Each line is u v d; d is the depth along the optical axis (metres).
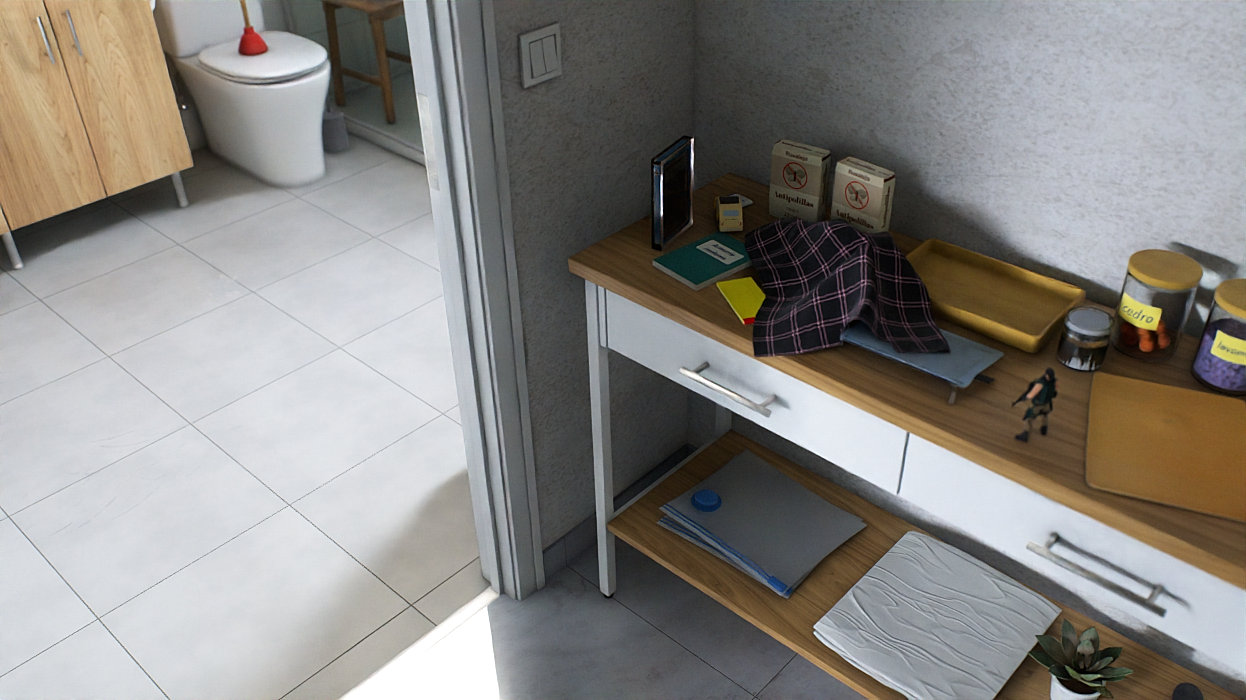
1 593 2.243
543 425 2.044
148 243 3.491
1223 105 1.381
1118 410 1.388
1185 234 1.487
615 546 2.320
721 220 1.791
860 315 1.479
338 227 3.556
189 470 2.555
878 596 1.872
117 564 2.305
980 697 1.698
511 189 1.739
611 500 2.052
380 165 3.951
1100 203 1.551
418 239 3.477
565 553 2.254
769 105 1.889
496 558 2.149
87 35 3.205
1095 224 1.570
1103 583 1.272
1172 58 1.399
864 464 1.522
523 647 2.098
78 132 3.292
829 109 1.805
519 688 2.018
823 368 1.482
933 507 1.466
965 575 1.911
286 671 2.062
